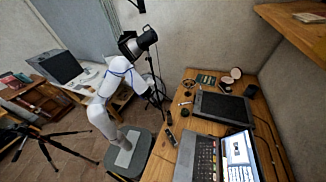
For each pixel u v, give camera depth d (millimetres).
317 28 301
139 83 485
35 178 1232
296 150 484
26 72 1721
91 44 1427
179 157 565
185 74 1132
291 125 534
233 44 878
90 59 1710
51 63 1234
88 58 1713
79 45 1558
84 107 1972
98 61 1654
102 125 563
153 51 1259
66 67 1378
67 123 1770
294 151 492
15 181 1238
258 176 334
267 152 541
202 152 566
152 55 1308
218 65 1056
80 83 1365
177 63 1240
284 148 545
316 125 427
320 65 214
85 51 1605
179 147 601
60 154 1400
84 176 1180
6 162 1420
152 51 1265
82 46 1545
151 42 820
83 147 1427
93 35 1287
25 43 1654
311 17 339
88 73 1420
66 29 1419
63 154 1394
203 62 1099
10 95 1328
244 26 771
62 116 1904
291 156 501
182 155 569
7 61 1535
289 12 450
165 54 1220
